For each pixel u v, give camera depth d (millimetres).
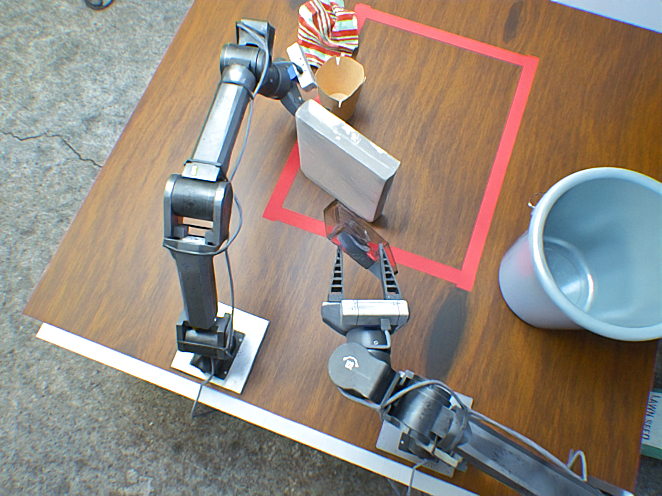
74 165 1848
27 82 1949
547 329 956
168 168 1078
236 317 972
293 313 988
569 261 1019
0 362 1640
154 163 1081
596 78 1152
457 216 1051
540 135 1108
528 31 1189
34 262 1739
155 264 1015
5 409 1598
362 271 1014
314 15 1138
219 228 658
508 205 1059
